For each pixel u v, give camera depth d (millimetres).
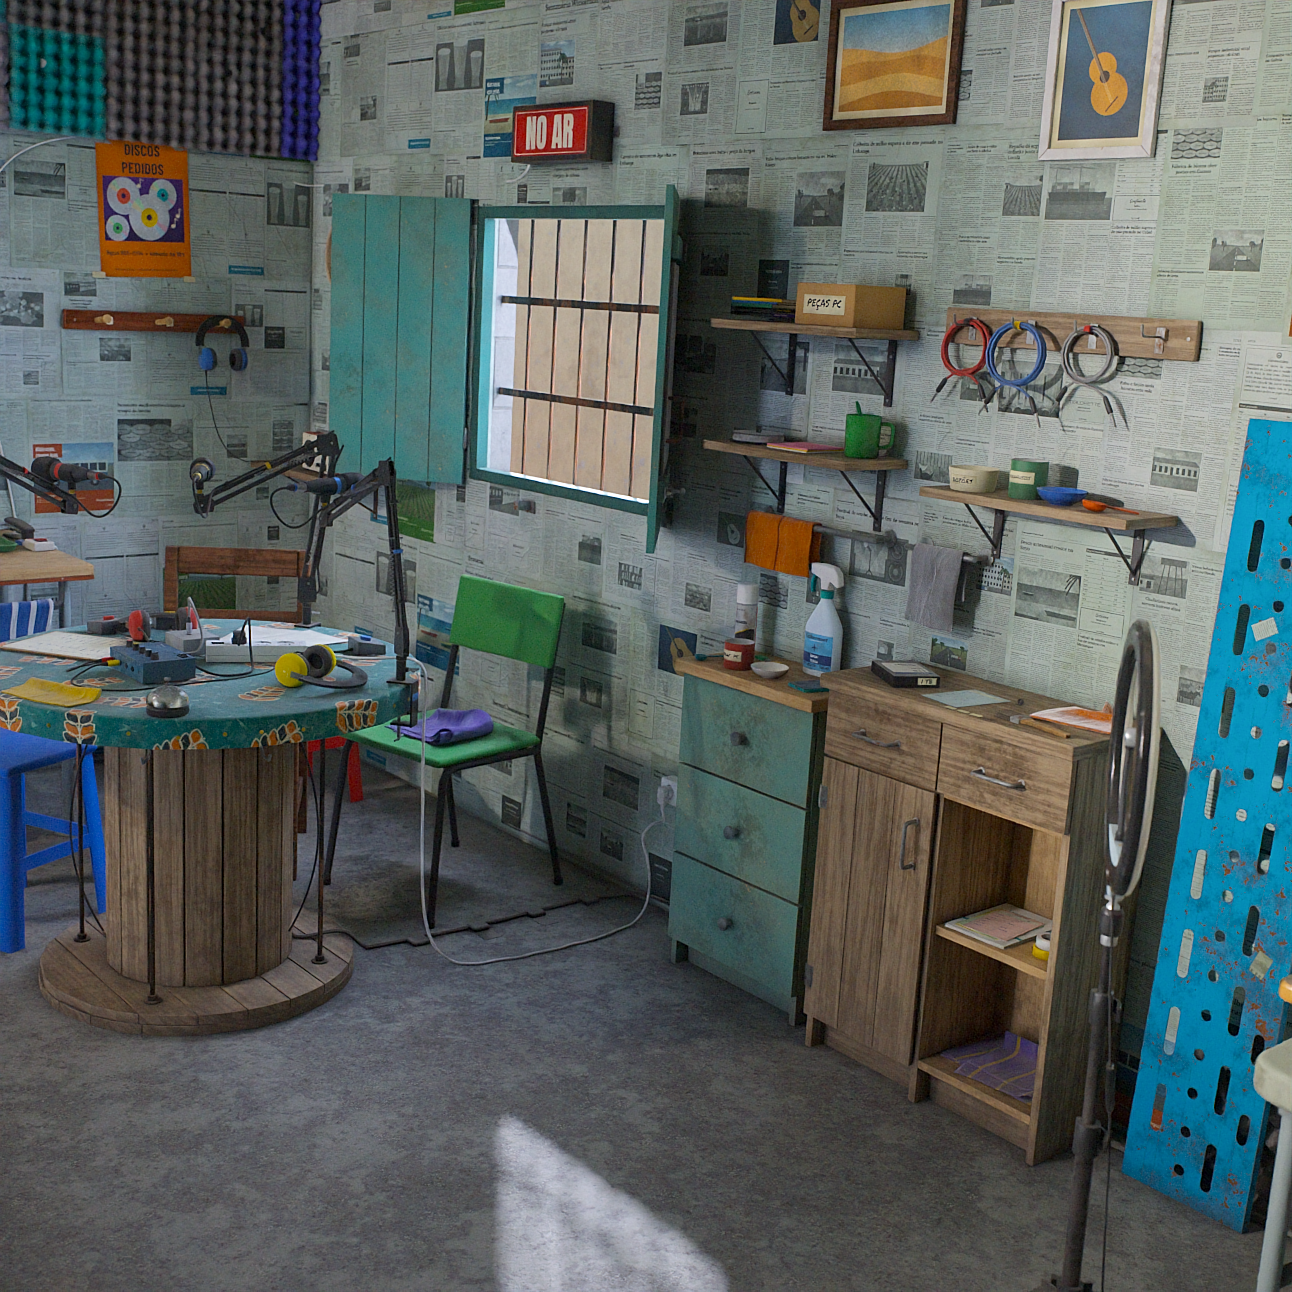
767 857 3765
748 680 3736
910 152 3543
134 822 3629
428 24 4925
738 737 3766
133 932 3687
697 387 4141
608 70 4297
